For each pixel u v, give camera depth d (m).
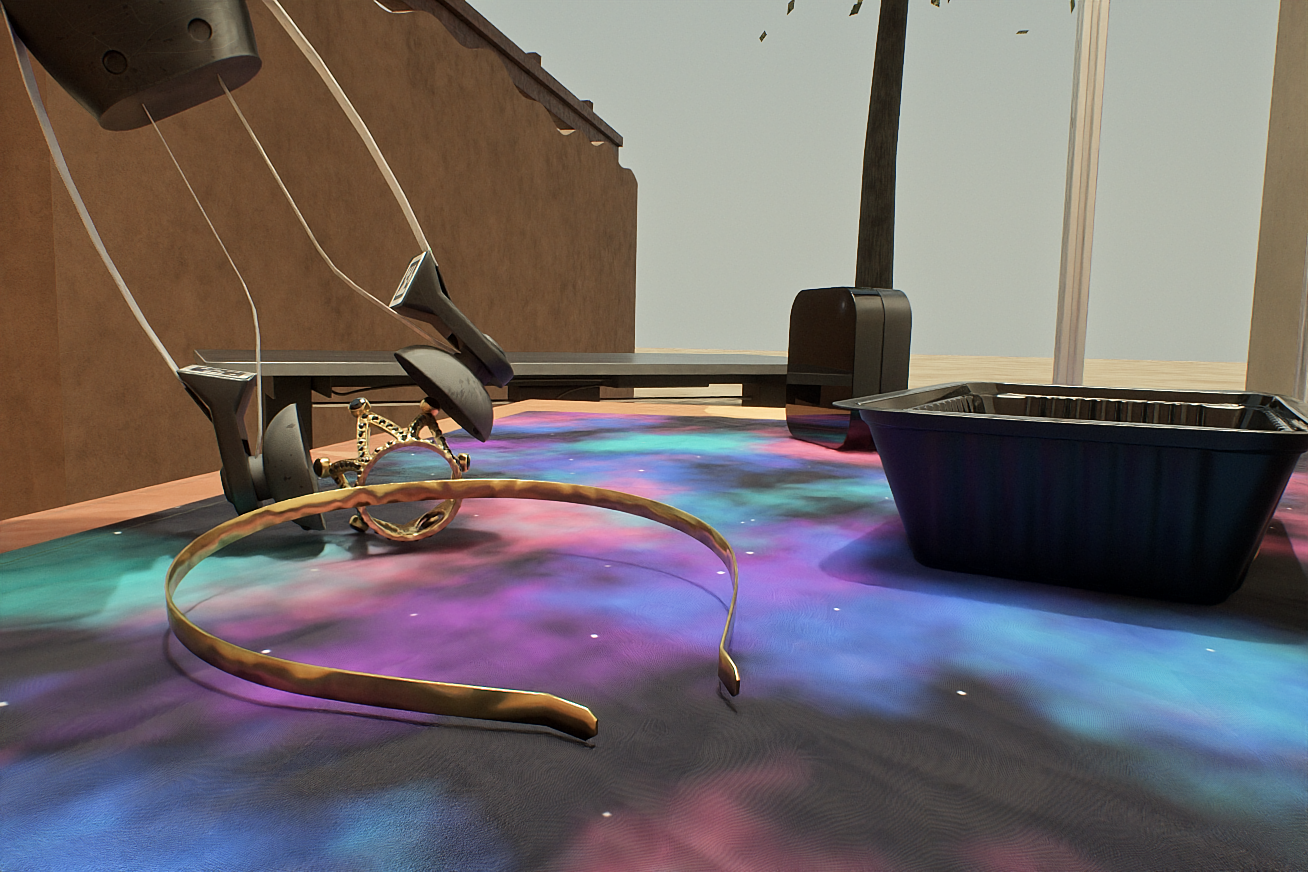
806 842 0.131
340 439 2.906
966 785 0.149
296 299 2.643
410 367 0.318
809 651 0.210
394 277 3.205
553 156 4.827
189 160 2.196
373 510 0.358
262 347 2.500
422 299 0.296
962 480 0.269
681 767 0.153
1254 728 0.173
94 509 0.353
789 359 0.636
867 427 0.555
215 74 0.287
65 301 1.866
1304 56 1.111
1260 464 0.232
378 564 0.278
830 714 0.176
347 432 2.945
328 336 2.814
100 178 1.939
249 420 2.458
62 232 1.852
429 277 0.297
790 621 0.232
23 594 0.241
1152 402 0.402
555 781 0.148
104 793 0.141
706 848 0.129
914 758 0.158
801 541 0.320
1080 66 0.770
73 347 1.890
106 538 0.304
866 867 0.126
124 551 0.287
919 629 0.227
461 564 0.280
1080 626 0.233
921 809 0.141
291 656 0.200
